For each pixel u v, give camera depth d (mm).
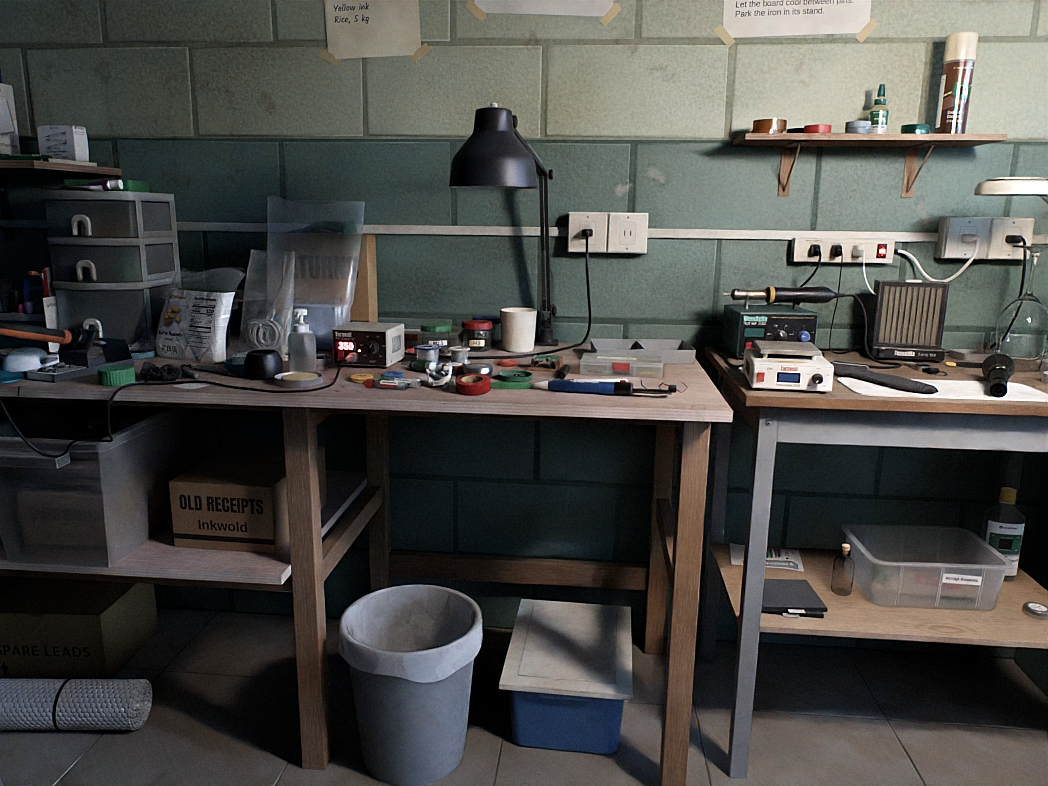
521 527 1933
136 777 1460
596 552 1929
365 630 1543
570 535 1926
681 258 1755
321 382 1333
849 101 1651
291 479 1358
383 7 1692
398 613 1591
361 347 1459
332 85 1743
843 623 1455
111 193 1528
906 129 1538
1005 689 1768
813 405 1280
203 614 2052
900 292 1607
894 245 1707
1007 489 1606
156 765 1492
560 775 1479
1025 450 1297
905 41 1619
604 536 1918
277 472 1491
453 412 1316
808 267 1734
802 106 1662
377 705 1402
